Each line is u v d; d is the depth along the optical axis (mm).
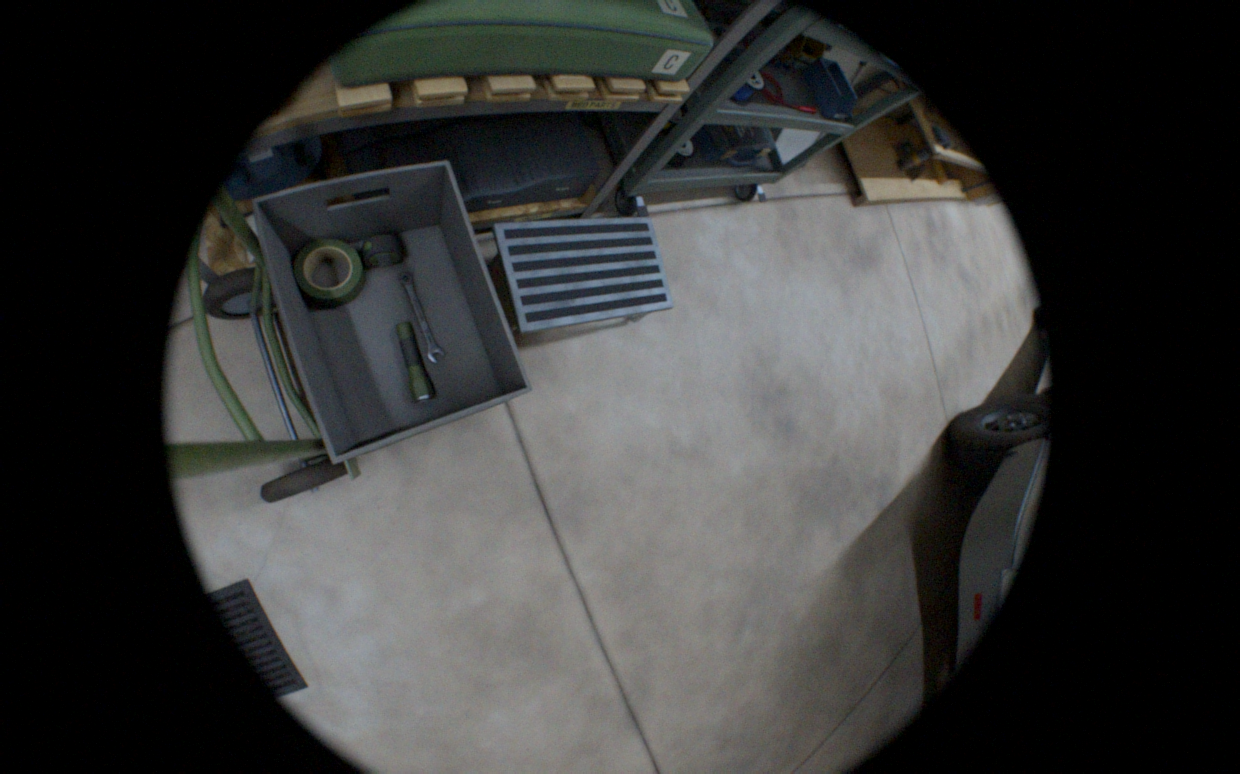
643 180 1004
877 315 1826
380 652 843
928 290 2130
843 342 1674
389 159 809
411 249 738
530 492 1033
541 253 858
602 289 915
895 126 2065
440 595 916
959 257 2453
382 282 712
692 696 1201
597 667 1071
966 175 2475
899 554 1779
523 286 833
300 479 655
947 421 2106
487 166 871
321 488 826
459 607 932
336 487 840
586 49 485
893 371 1851
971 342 2392
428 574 909
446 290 763
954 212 2536
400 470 903
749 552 1343
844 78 963
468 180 851
